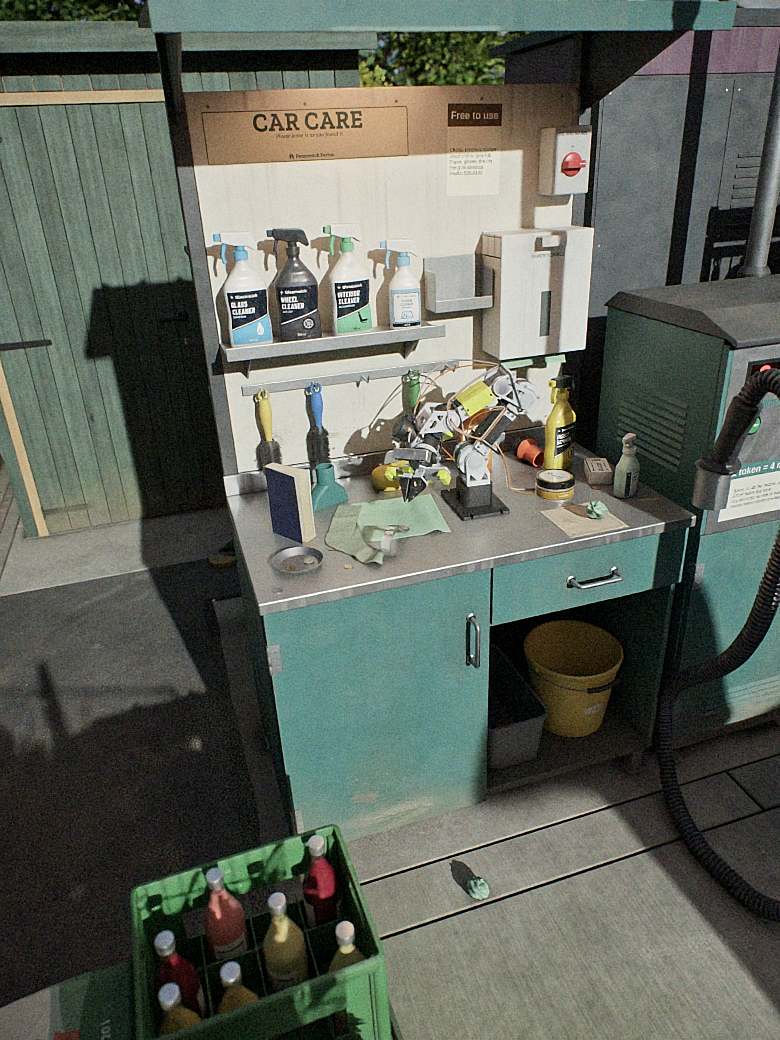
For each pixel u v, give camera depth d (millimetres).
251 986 1428
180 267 3534
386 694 1754
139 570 3493
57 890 1947
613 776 2214
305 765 1767
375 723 1781
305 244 1753
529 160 1930
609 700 2334
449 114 1823
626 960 1711
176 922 1421
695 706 2160
